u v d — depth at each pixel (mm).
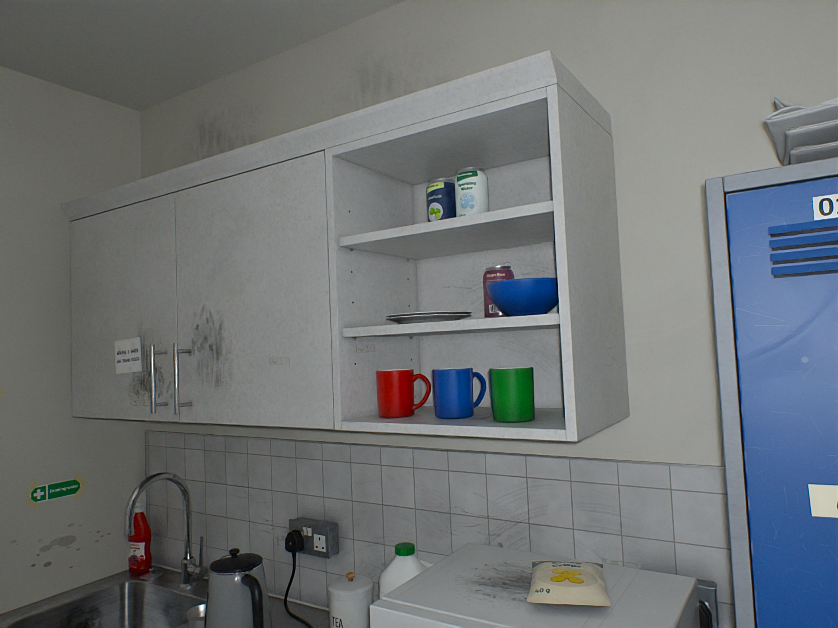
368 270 1313
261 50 1775
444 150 1232
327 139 1233
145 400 1559
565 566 1046
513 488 1348
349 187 1276
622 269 1240
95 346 1691
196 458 1942
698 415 1157
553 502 1297
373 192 1347
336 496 1624
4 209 1783
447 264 1429
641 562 1197
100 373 1674
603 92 1270
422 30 1522
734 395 722
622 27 1252
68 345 1911
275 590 1738
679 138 1187
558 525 1290
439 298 1438
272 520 1751
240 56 1805
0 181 1779
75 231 1763
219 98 1939
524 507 1333
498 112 1042
